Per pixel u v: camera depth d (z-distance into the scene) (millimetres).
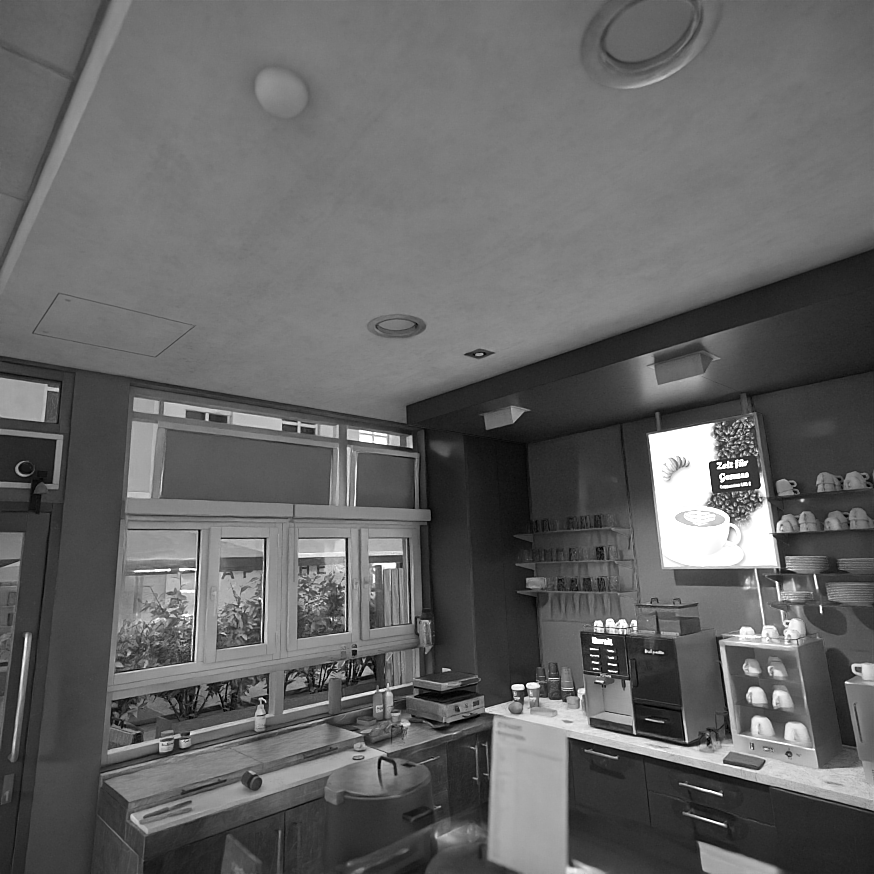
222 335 2672
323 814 2830
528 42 1223
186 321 2511
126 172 1573
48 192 1648
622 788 3176
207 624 3315
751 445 3390
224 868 1503
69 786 2734
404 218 1815
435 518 4429
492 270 2160
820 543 3216
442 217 1817
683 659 3190
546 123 1447
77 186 1625
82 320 2471
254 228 1843
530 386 3199
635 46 1264
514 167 1601
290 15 1147
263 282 2190
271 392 3565
